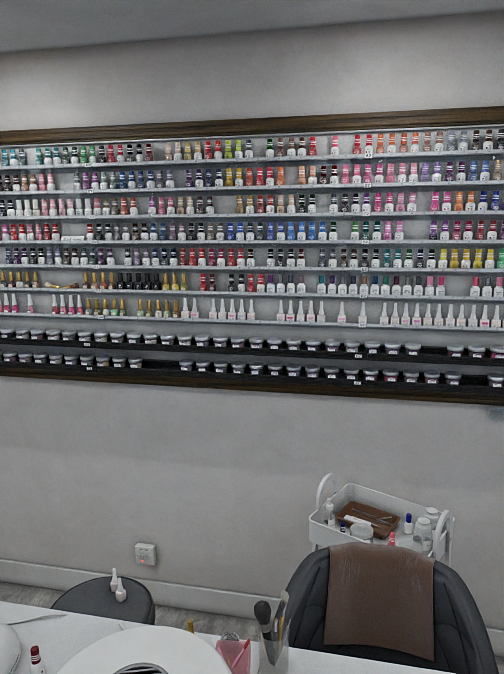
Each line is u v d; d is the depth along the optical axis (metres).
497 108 1.661
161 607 2.406
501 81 1.660
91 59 1.911
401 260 1.818
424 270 1.788
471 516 2.019
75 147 1.965
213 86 1.845
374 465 2.053
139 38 1.828
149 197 1.952
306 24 1.711
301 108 1.802
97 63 1.910
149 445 2.244
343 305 1.897
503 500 1.978
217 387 2.090
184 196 1.951
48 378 2.245
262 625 1.146
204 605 2.362
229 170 1.863
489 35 1.638
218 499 2.236
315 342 1.889
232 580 2.318
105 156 1.977
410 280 1.853
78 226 2.067
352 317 1.926
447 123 1.700
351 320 1.930
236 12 1.597
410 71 1.707
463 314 1.817
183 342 1.994
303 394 2.045
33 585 2.547
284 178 1.861
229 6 1.548
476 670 1.266
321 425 2.059
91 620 1.315
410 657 1.425
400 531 1.876
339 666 1.173
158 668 0.954
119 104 1.929
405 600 1.417
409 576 1.409
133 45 1.869
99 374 2.188
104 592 1.814
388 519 1.933
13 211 2.080
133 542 2.382
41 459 2.380
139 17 1.627
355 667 1.170
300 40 1.753
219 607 2.347
